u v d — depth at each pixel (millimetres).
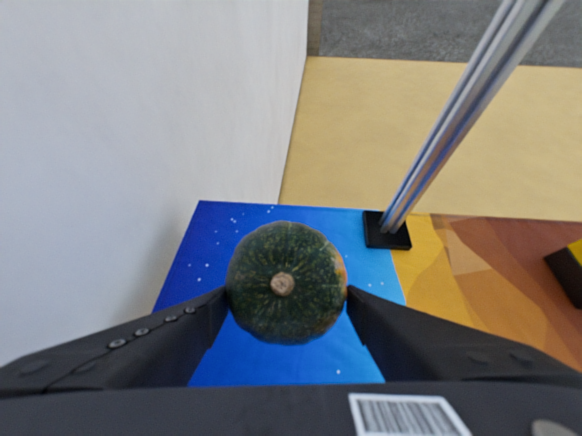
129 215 271
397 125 2111
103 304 246
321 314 108
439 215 334
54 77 182
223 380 216
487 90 149
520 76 2749
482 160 1820
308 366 223
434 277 277
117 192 251
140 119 275
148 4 272
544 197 1588
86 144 212
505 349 62
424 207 1529
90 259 226
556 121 2164
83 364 54
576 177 1709
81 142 208
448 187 1641
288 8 1294
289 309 107
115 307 262
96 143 222
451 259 292
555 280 276
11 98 158
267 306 108
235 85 577
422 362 62
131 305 286
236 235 311
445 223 325
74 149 202
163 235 339
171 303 257
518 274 280
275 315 106
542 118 2194
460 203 1552
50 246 190
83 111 207
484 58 137
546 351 231
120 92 244
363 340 107
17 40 158
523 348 63
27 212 172
